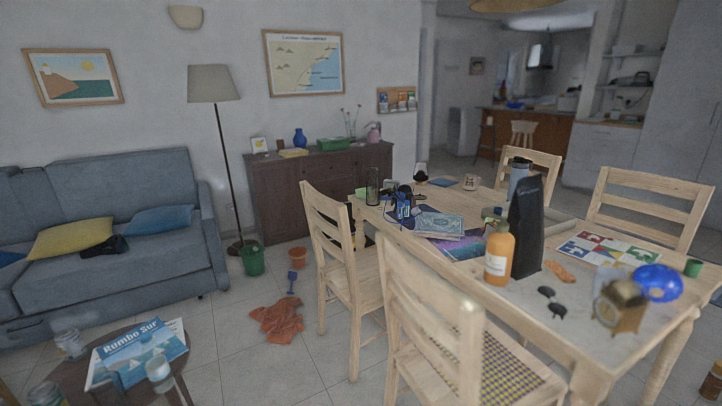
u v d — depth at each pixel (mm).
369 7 2941
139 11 2170
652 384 1248
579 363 773
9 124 2033
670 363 1184
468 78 6412
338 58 2937
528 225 969
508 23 6731
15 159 2100
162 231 2068
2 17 1873
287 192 2705
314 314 1963
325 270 1627
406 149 3678
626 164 3321
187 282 2013
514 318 957
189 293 2042
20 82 1998
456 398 952
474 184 1829
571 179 3863
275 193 2655
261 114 2778
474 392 717
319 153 2724
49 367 1634
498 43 6506
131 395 943
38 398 823
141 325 1210
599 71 3629
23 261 1829
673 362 1180
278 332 1821
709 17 2570
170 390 1025
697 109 2746
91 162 2135
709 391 1343
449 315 692
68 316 1748
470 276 1053
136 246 1966
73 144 2223
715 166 2717
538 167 4739
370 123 3012
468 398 719
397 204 1452
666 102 2921
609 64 3684
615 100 3630
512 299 933
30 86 2026
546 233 1273
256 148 2725
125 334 1168
